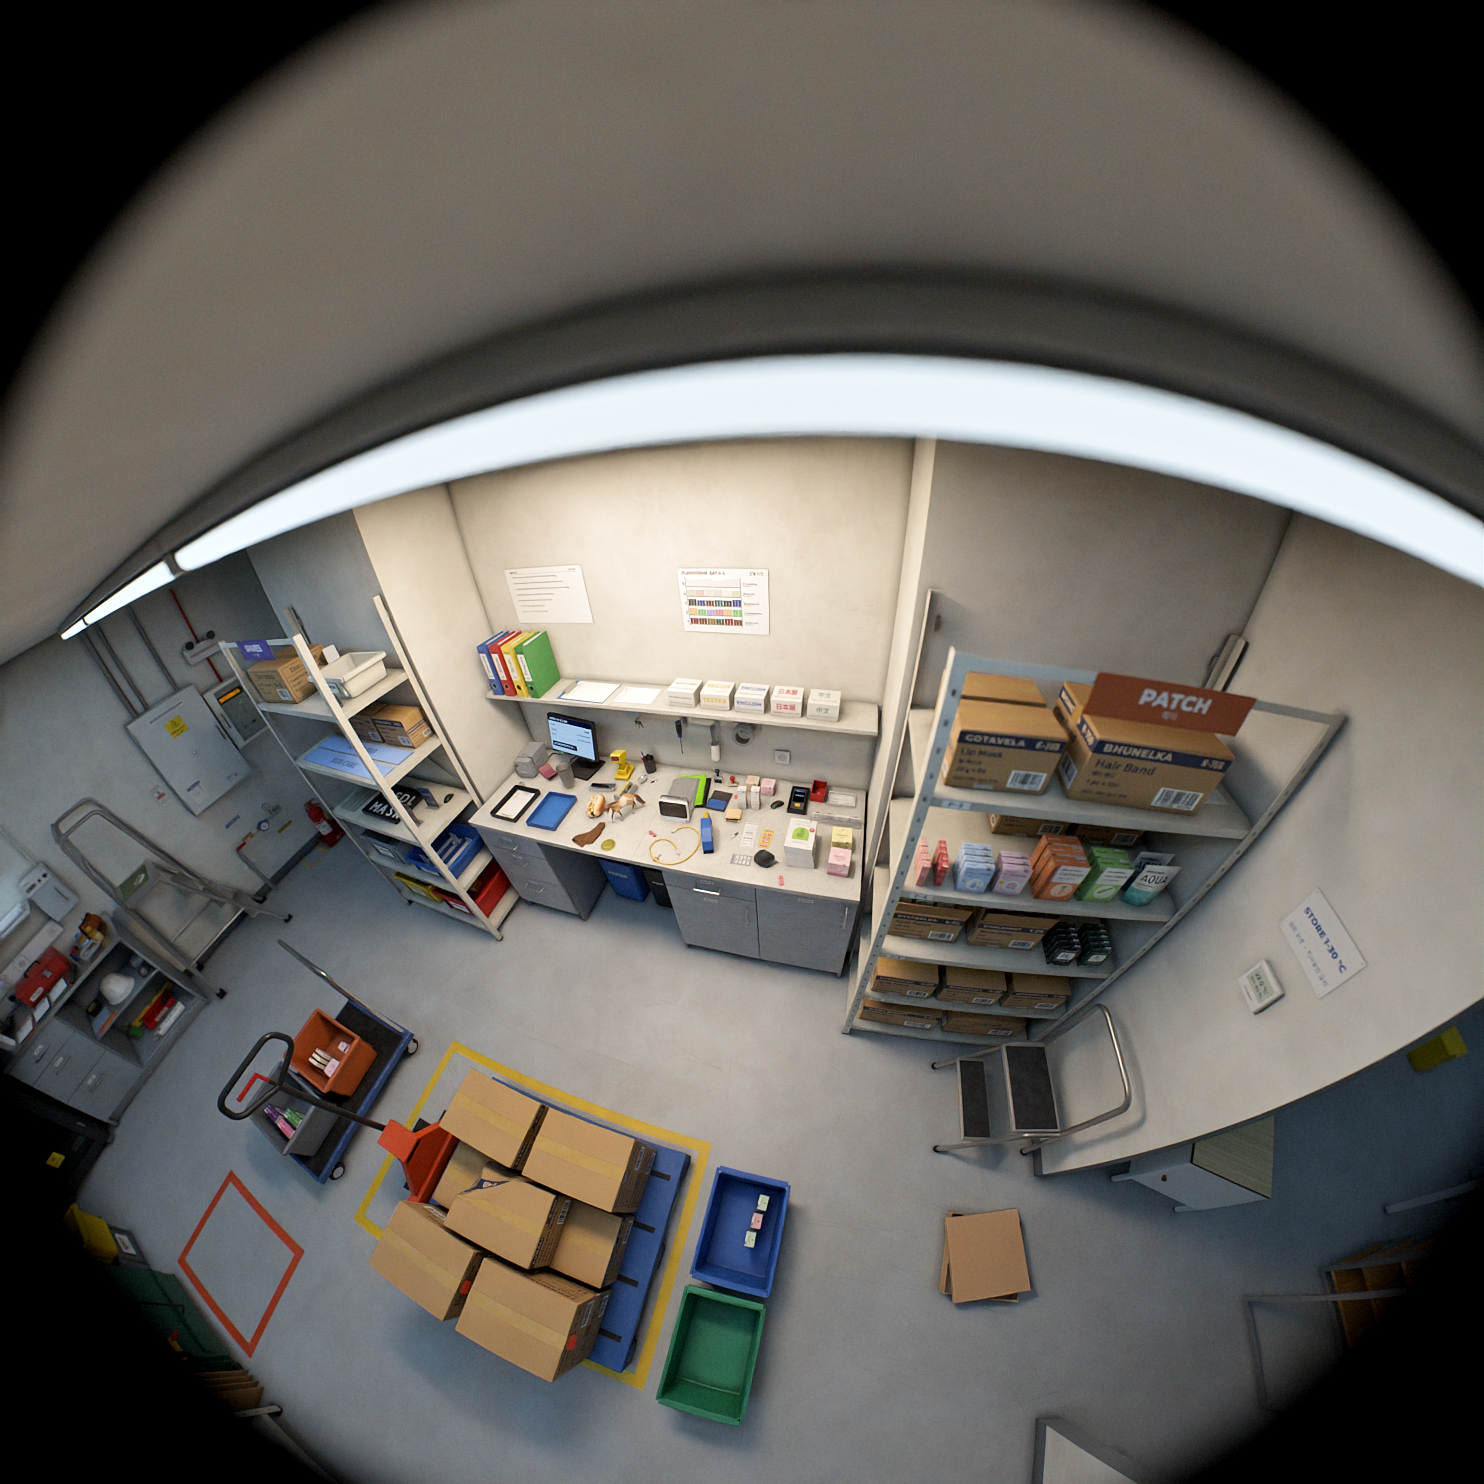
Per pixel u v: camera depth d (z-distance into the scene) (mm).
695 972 2411
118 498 145
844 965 2417
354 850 3128
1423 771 412
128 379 58
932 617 1162
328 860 3021
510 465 1653
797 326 156
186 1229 816
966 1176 1496
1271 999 674
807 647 1913
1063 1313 968
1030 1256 1181
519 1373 858
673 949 2532
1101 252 88
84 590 411
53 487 76
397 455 230
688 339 167
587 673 2285
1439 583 361
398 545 1586
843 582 1699
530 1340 763
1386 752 497
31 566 134
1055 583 1030
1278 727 800
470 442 219
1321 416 106
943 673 1158
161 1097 1271
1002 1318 1010
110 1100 1016
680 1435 746
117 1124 1009
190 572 1881
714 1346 1024
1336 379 93
